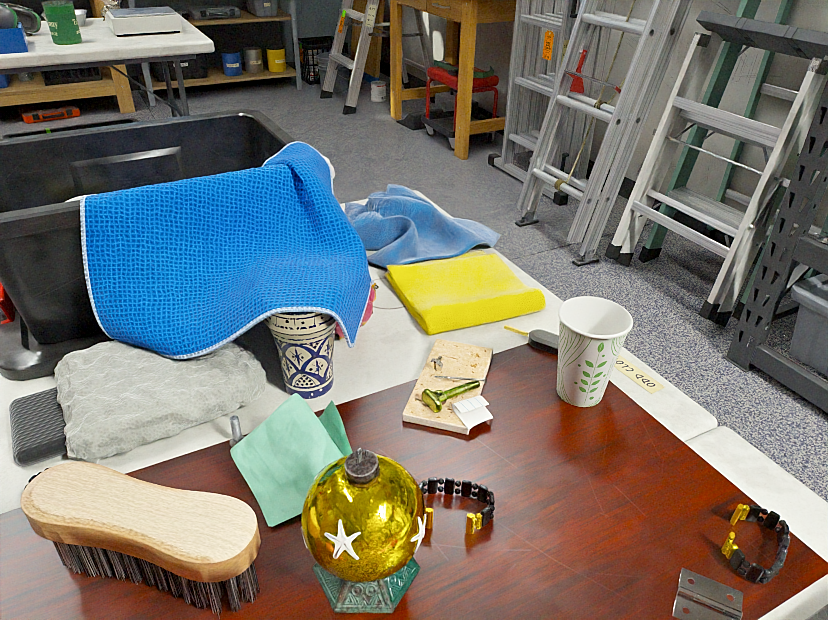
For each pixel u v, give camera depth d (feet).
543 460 2.147
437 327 2.718
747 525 1.938
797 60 7.269
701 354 6.709
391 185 3.587
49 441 2.091
